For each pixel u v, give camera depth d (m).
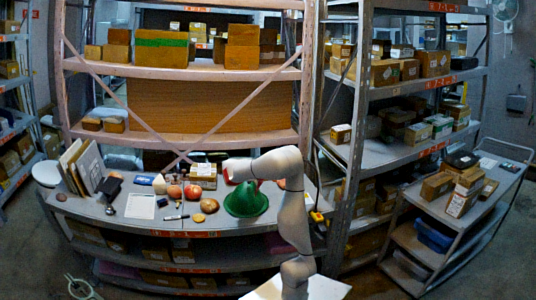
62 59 1.028
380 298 0.688
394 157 1.142
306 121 1.529
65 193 0.625
